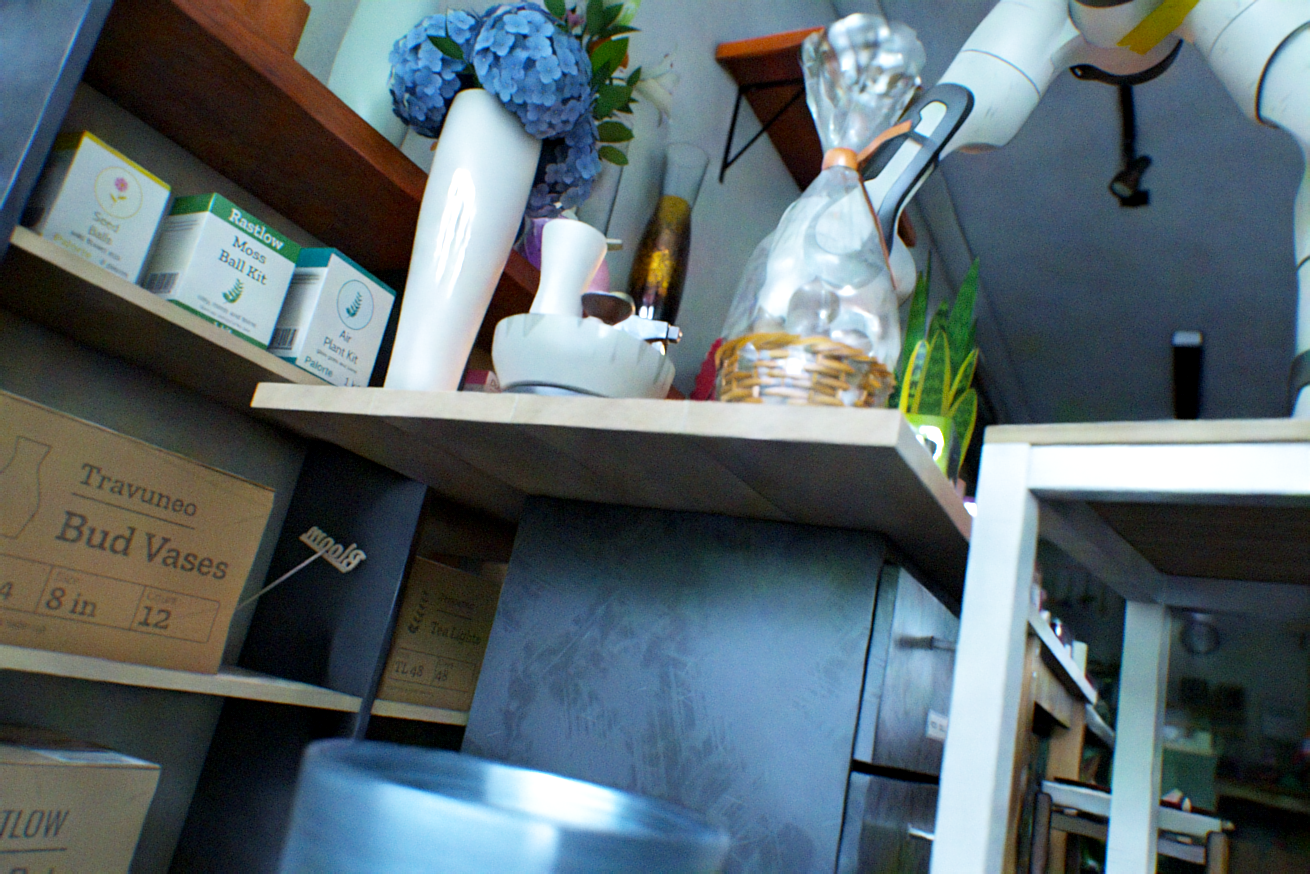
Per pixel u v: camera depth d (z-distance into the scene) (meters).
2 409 0.892
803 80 2.659
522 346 0.920
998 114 1.085
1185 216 4.138
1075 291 4.933
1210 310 4.842
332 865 0.465
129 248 0.998
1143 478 0.713
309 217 1.402
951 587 1.185
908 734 1.009
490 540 1.865
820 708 0.935
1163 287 4.723
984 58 1.091
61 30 0.923
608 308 0.990
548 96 1.084
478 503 1.332
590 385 0.912
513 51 1.076
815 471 0.805
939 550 0.997
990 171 4.111
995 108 1.080
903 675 0.979
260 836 1.263
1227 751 8.681
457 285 1.082
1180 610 1.089
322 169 1.248
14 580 0.909
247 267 1.108
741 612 1.005
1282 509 0.800
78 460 0.952
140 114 1.214
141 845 1.280
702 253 2.613
